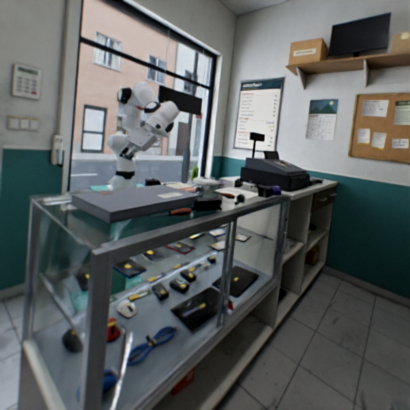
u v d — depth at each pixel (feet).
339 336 4.893
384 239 6.537
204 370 3.499
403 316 5.764
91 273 1.620
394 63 6.268
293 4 8.368
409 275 6.184
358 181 6.964
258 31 9.223
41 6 4.801
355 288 6.751
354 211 7.006
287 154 8.346
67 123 5.407
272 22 8.859
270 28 8.903
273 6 8.852
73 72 5.386
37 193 5.102
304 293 6.236
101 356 1.726
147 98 4.211
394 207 6.419
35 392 2.299
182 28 7.709
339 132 7.323
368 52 6.904
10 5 4.439
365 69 6.432
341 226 7.210
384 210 6.555
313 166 7.780
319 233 7.056
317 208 5.794
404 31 6.397
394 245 6.396
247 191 4.165
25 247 5.040
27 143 4.872
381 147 6.606
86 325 1.647
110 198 2.454
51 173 5.265
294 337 4.732
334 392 3.729
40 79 4.874
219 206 2.851
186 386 3.244
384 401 3.678
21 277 5.043
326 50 7.427
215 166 9.893
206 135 9.646
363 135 6.883
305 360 4.239
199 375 3.416
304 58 7.215
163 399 3.052
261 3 8.826
